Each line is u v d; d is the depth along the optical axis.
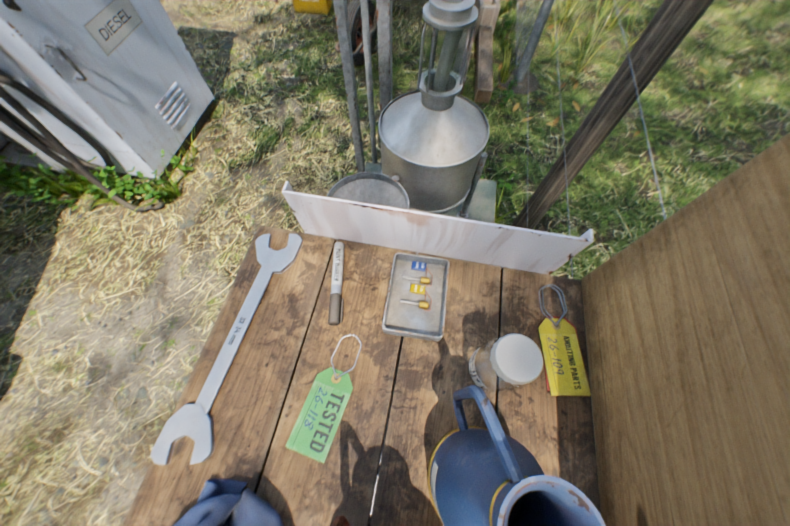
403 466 0.391
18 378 1.225
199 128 1.831
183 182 1.670
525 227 1.385
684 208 0.326
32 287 1.396
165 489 0.378
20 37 1.007
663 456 0.299
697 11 0.626
